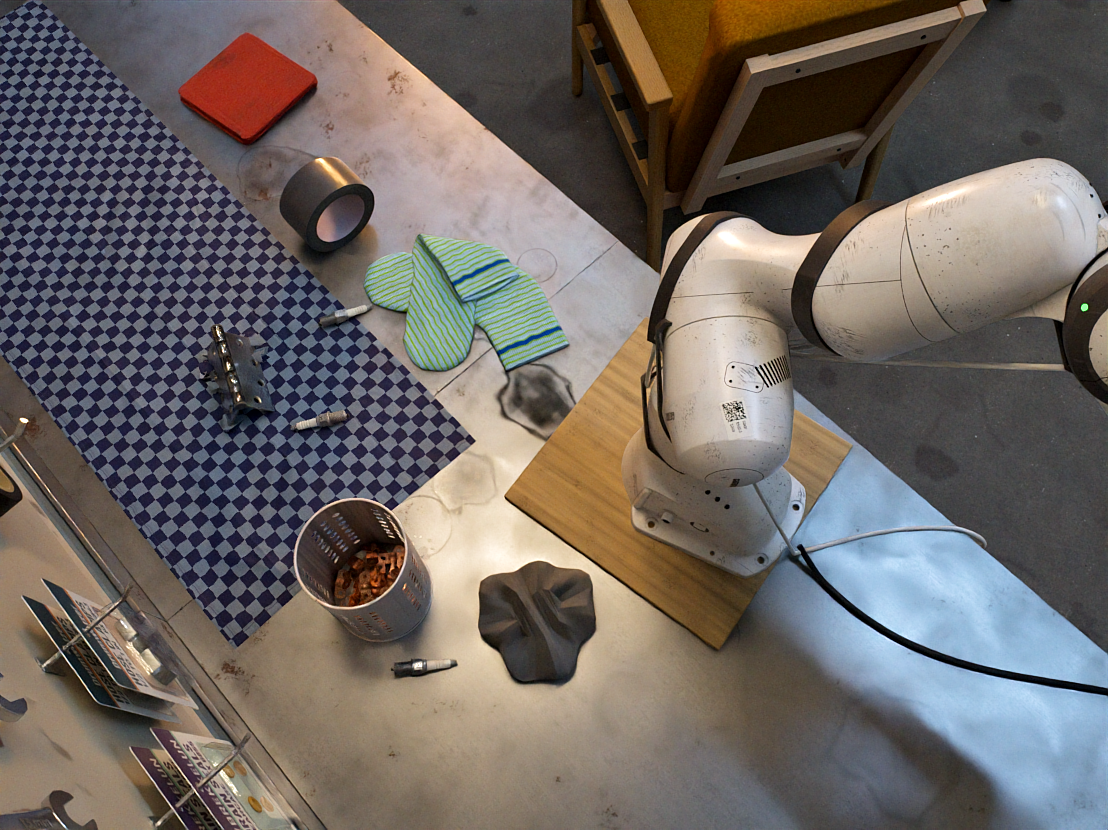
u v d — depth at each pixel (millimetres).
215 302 1244
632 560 1080
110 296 1252
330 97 1381
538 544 1101
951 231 632
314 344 1215
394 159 1332
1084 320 557
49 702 558
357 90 1385
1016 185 614
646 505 1080
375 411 1174
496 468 1140
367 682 1042
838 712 1016
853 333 693
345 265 1263
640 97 1860
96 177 1332
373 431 1163
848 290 682
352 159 1334
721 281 773
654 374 944
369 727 1023
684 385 764
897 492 1114
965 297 640
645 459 1023
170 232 1290
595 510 1106
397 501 1125
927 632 1048
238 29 1440
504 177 1315
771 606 1064
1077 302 568
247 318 1233
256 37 1413
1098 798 975
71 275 1267
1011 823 968
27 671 565
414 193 1308
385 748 1014
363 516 996
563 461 1132
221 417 1176
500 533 1107
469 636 1060
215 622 1073
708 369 754
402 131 1352
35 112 1384
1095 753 993
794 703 1021
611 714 1022
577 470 1126
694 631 1046
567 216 1285
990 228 617
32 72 1414
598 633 1057
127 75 1409
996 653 1037
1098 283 556
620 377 1175
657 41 2028
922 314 661
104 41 1438
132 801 553
